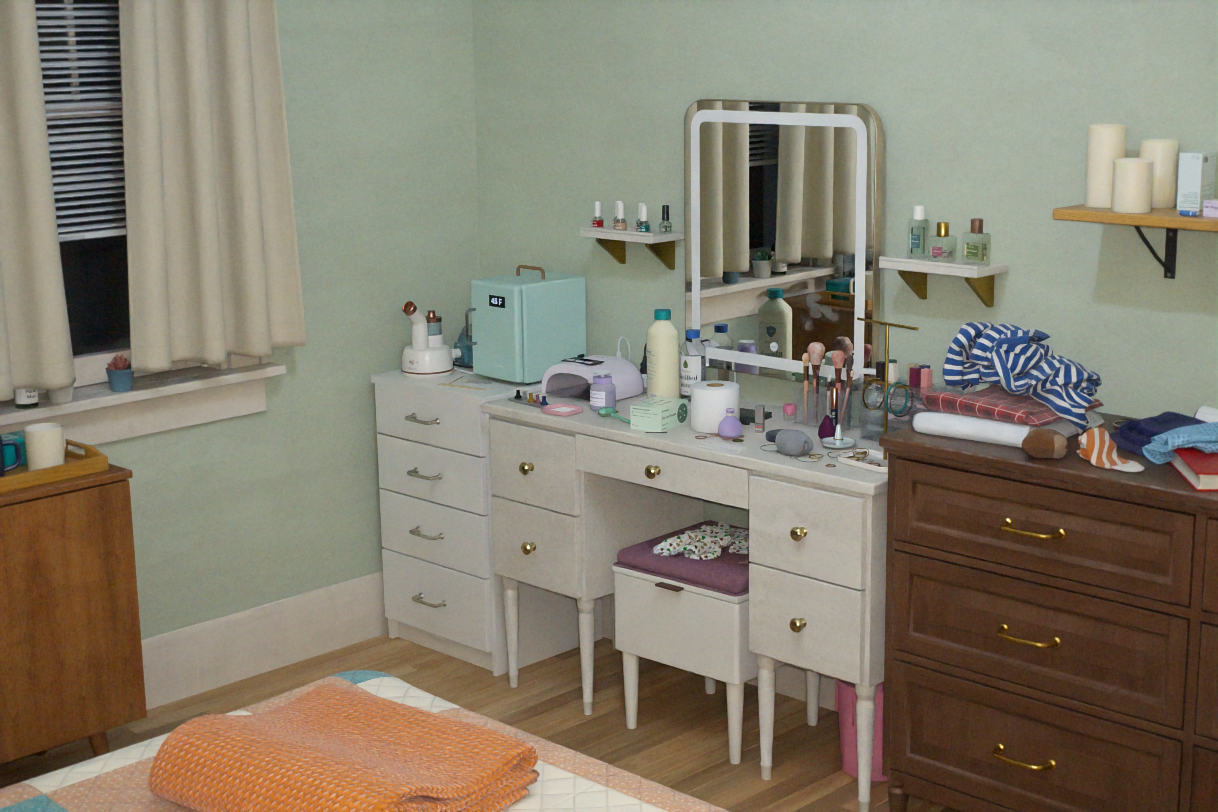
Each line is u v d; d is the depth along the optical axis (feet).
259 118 14.478
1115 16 11.854
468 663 15.715
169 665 14.869
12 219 13.079
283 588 15.654
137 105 13.489
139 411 14.318
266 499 15.392
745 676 13.341
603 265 15.610
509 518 14.617
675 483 13.219
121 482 12.703
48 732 12.565
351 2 15.300
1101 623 10.877
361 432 16.031
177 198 14.056
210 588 15.108
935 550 11.638
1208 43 11.436
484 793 8.211
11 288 13.192
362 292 15.819
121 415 14.207
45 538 12.338
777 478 12.597
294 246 14.681
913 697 11.988
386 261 15.962
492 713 14.581
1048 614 11.127
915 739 12.028
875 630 12.286
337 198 15.483
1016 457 11.103
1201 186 11.343
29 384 13.351
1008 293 12.779
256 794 7.996
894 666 12.026
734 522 15.016
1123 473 10.683
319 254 15.430
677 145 14.773
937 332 13.262
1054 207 12.406
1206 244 11.667
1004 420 11.435
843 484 12.103
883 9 13.131
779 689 14.904
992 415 11.467
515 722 14.388
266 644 15.551
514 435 14.404
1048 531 11.008
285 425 15.426
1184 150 11.668
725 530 13.961
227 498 15.104
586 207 15.640
